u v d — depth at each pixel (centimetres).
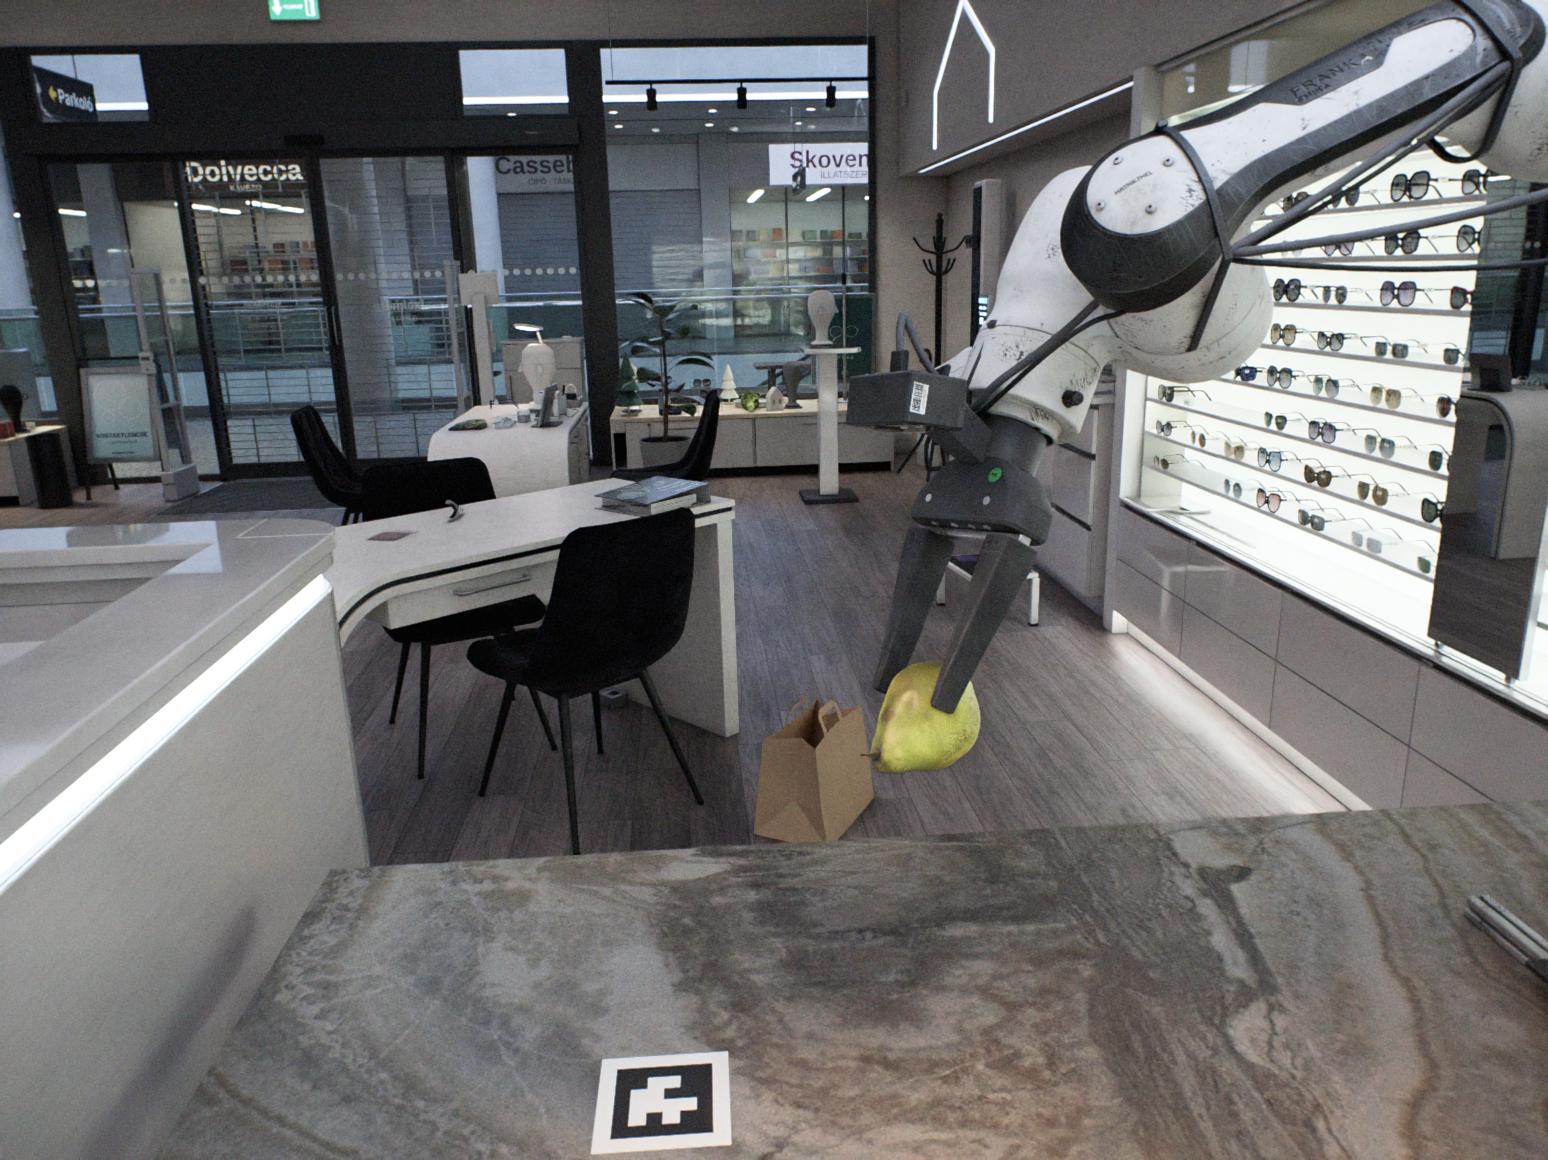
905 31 782.4
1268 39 319.1
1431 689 250.9
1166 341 69.0
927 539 77.7
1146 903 102.3
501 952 97.5
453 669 420.6
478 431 502.4
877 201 831.7
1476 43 58.5
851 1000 89.9
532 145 788.5
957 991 90.6
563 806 309.4
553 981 93.3
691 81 742.5
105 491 810.5
